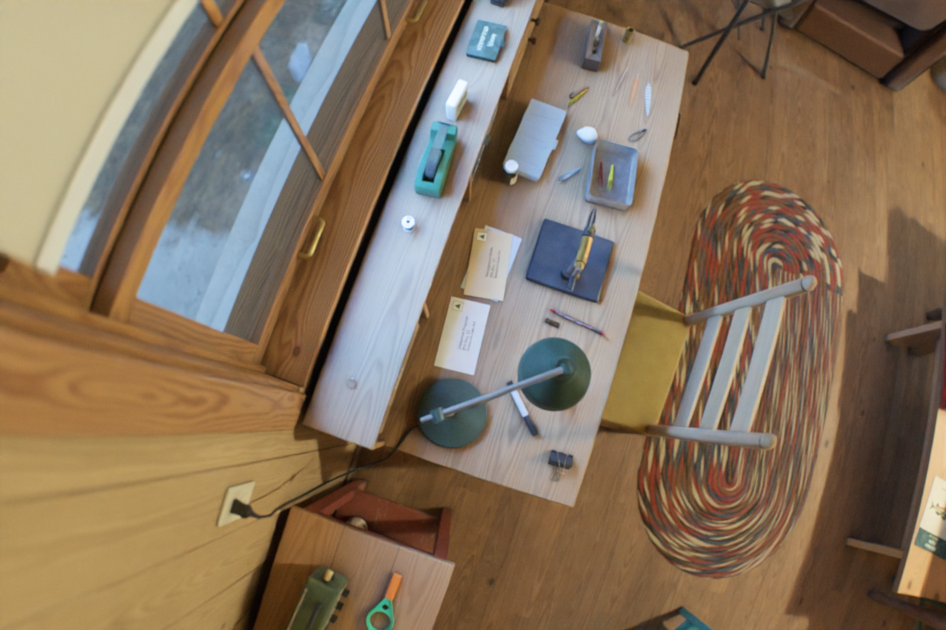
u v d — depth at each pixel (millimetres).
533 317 1254
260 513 1015
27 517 352
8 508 326
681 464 1929
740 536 1879
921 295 2047
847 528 1876
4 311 293
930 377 1980
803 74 2236
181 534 677
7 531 327
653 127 1338
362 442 1041
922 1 1694
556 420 1215
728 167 2136
